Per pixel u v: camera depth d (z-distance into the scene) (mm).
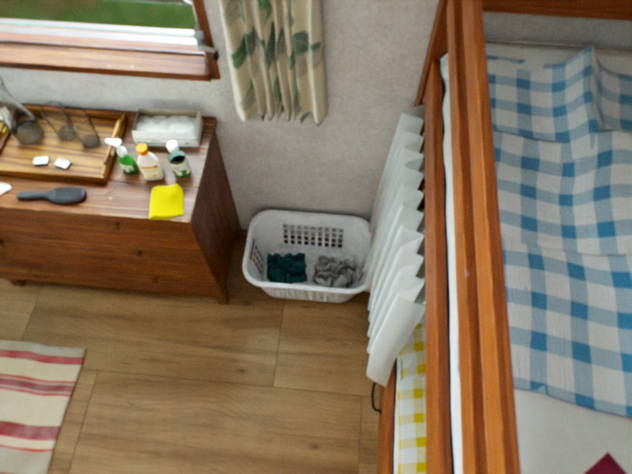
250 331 2425
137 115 1850
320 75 1625
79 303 2495
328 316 2458
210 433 2212
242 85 1673
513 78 1346
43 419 2238
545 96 1316
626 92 1322
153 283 2192
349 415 2245
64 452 2179
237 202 2454
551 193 1176
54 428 2220
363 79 1696
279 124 1932
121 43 1792
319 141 1997
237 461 2160
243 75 1651
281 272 2504
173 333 2422
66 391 2294
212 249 2096
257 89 1684
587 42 1489
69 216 1754
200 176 1795
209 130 1891
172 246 1930
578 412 955
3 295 2516
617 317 1030
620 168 1104
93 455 2173
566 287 1070
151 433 2213
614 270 1067
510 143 1244
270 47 1542
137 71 1734
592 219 1107
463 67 1164
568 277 1080
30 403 2270
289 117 1810
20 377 2324
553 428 940
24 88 1891
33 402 2272
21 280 2512
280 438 2201
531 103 1306
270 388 2300
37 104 1954
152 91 1841
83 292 2522
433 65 1507
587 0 1326
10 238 2005
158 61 1750
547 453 920
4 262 2230
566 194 1166
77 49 1779
